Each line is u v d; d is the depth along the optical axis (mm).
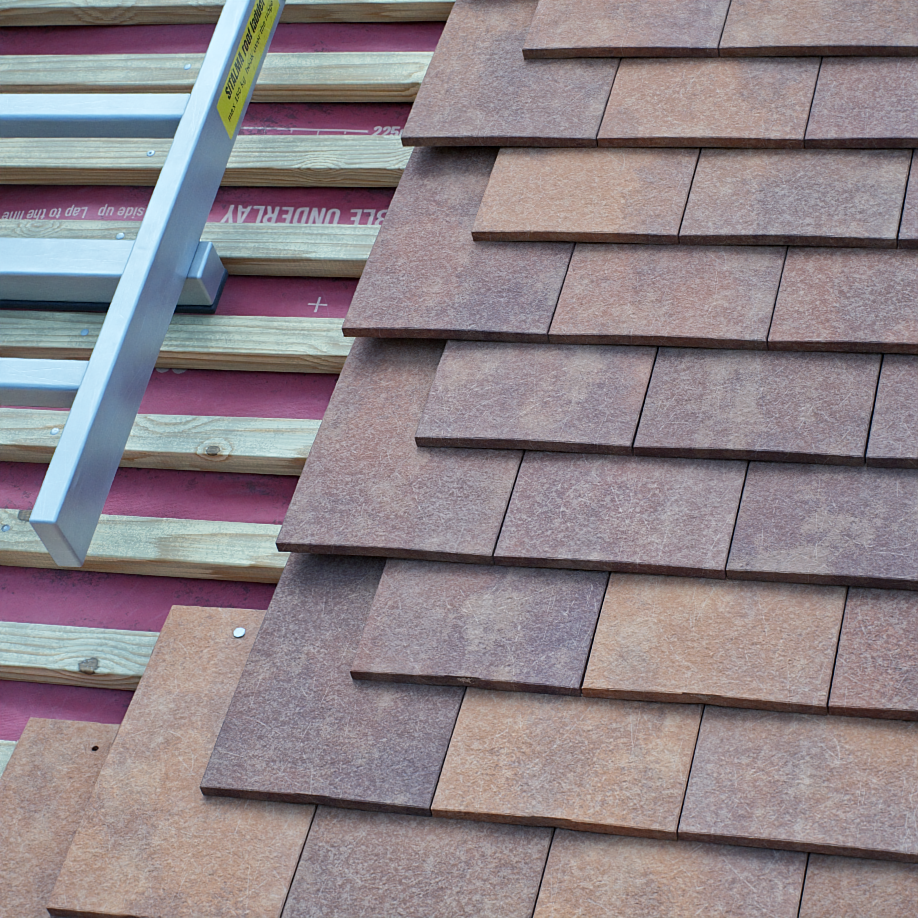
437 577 1684
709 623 1605
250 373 1928
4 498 1904
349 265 1946
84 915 1582
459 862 1541
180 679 1700
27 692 1785
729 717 1564
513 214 1864
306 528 1725
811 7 1928
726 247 1806
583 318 1784
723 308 1761
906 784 1501
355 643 1673
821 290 1754
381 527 1710
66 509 1722
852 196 1799
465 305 1819
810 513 1639
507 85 1957
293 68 2090
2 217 2112
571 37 1966
